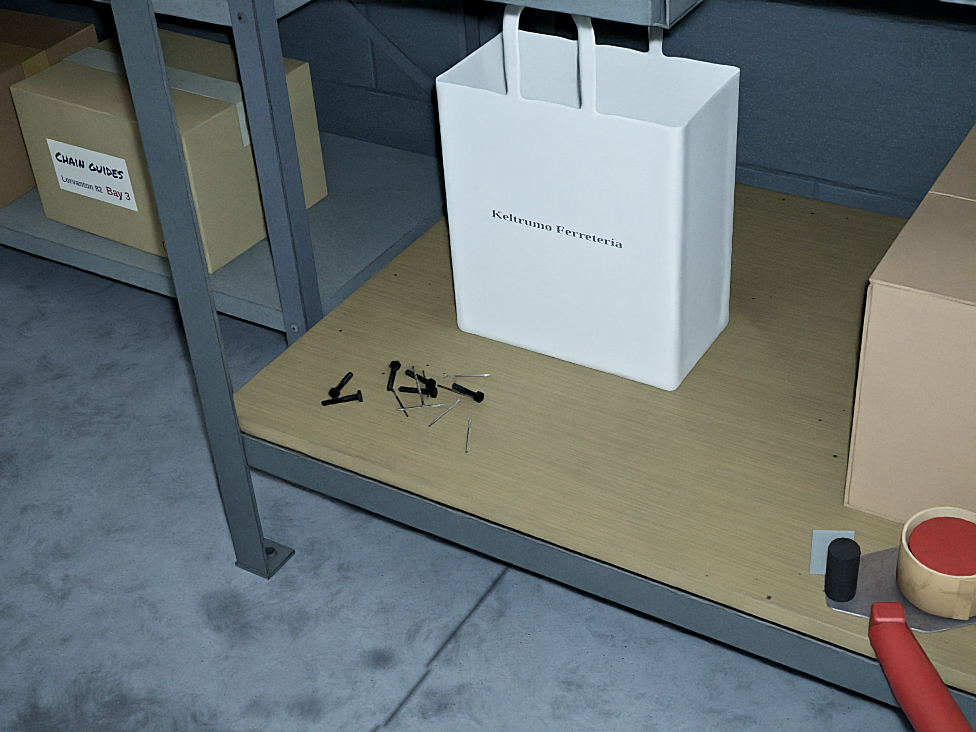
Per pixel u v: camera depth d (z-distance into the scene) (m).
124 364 1.920
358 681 1.424
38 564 1.599
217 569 1.573
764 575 1.202
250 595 1.536
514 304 1.475
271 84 1.535
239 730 1.382
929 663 1.071
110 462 1.744
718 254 1.431
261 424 1.424
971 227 1.180
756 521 1.258
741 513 1.268
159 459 1.743
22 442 1.790
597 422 1.390
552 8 0.940
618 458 1.343
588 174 1.333
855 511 1.260
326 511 1.642
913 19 1.580
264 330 1.967
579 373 1.460
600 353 1.448
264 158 1.590
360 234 1.869
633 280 1.373
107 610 1.531
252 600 1.529
